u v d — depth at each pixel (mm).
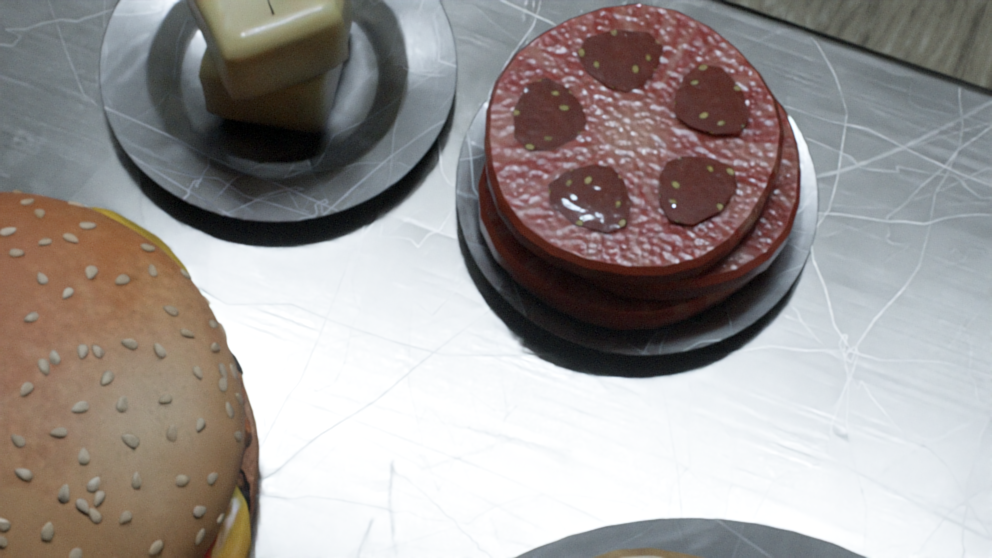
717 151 474
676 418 479
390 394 479
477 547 465
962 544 470
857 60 518
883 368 486
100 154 500
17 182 496
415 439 474
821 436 478
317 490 469
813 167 498
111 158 500
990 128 512
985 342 489
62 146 500
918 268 496
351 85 509
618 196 468
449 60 506
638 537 454
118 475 417
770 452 476
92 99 506
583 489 471
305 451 472
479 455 473
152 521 419
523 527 467
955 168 507
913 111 513
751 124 478
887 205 503
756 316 483
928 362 487
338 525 466
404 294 489
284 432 474
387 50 511
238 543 442
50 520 412
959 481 475
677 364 484
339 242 493
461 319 487
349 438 474
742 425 479
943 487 475
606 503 470
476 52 515
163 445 423
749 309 484
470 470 472
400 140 498
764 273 488
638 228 465
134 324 430
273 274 489
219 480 430
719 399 481
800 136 502
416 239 494
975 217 502
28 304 426
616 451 475
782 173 482
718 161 472
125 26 507
